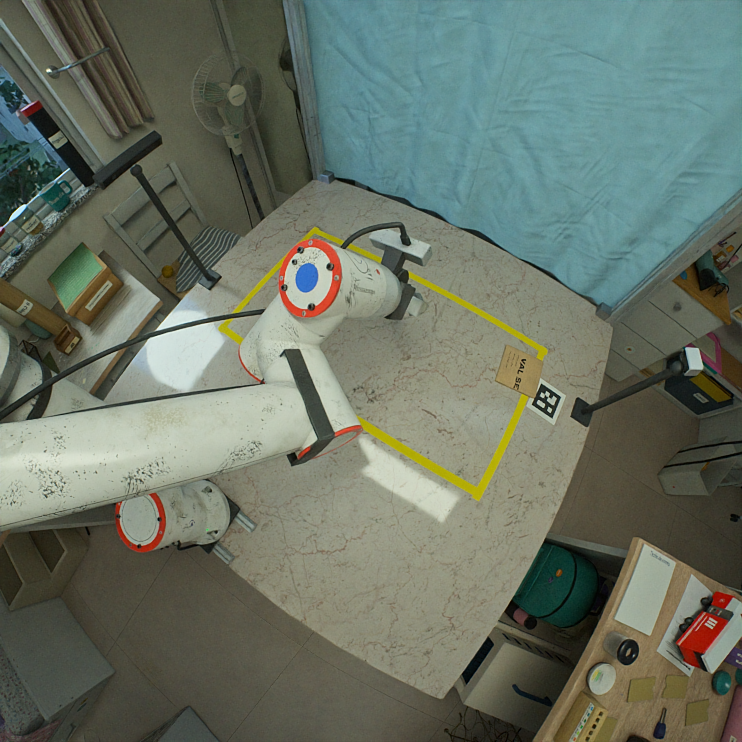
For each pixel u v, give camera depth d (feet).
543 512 1.902
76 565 3.404
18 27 1.091
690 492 3.335
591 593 2.390
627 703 1.190
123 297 2.774
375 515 1.943
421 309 1.513
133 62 2.051
